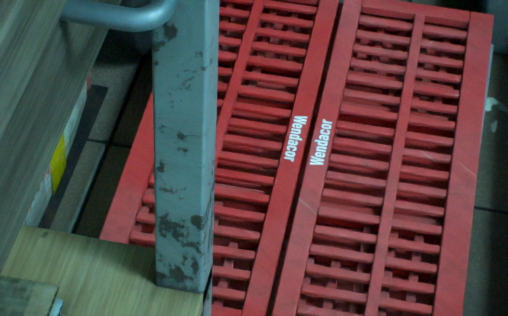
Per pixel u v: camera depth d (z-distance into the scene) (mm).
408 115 1517
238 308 1355
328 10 1638
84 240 1180
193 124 1012
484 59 1587
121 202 1407
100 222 1495
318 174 1447
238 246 1405
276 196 1422
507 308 1435
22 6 426
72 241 1179
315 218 1404
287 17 1631
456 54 1638
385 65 1577
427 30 1625
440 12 1644
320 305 1362
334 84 1546
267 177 1445
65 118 608
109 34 1715
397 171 1455
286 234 1426
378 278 1350
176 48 964
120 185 1424
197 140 1022
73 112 1542
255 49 1594
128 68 1672
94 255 1169
